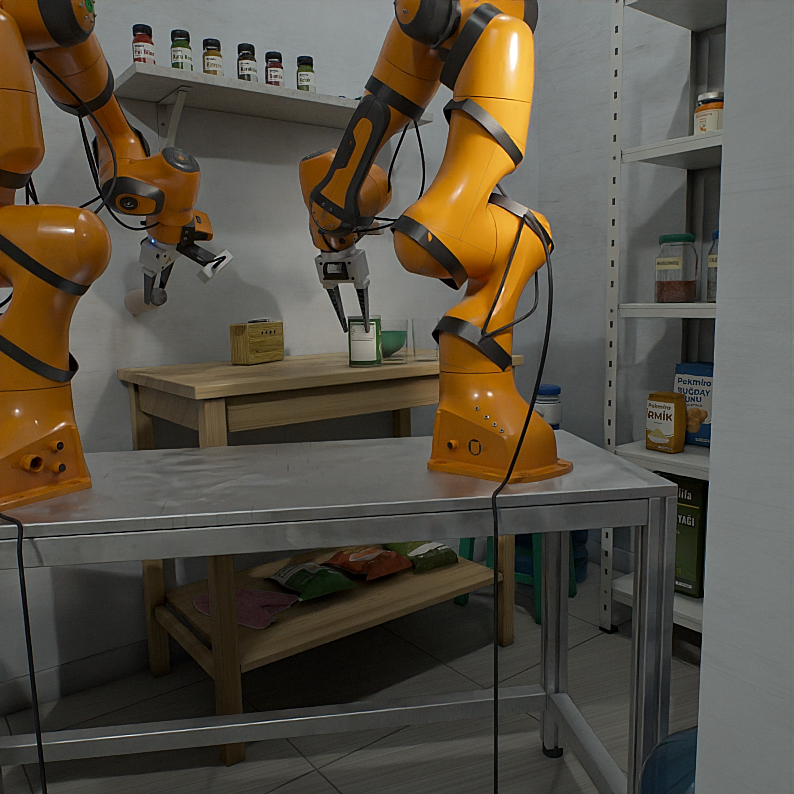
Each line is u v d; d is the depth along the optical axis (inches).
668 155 68.00
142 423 64.13
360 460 43.84
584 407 93.09
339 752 55.70
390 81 44.12
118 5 61.80
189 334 68.60
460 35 36.97
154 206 52.16
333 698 63.31
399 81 43.95
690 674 65.86
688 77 77.19
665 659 38.04
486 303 40.69
